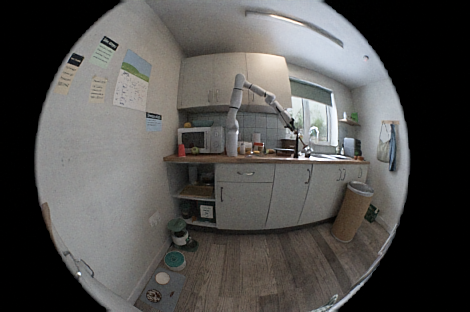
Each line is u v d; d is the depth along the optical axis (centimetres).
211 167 150.8
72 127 15.8
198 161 93.1
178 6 25.4
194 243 97.8
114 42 16.9
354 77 57.1
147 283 40.1
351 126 111.6
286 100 99.2
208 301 37.0
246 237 108.5
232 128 94.8
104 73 24.0
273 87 98.2
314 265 49.8
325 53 56.4
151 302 23.1
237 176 94.0
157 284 42.9
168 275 53.3
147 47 45.1
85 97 18.7
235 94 83.6
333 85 104.0
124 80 40.1
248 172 92.3
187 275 59.9
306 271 47.7
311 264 52.6
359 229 52.5
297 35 51.7
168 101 96.1
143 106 63.8
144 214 66.8
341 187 82.6
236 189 96.3
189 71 104.0
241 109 125.3
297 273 49.9
